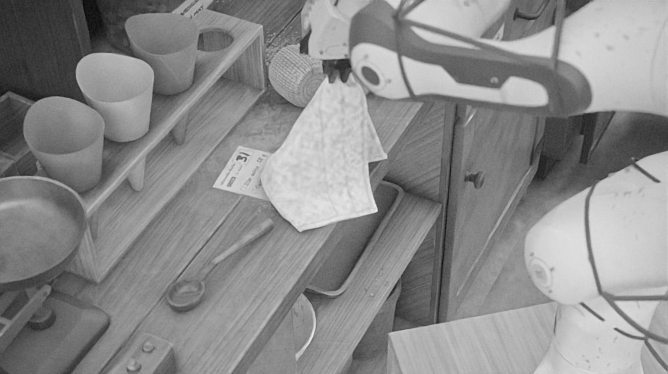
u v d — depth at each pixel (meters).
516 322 1.549
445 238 2.079
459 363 1.500
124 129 1.333
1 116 1.493
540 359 1.504
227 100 1.574
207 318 1.308
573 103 0.916
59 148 1.312
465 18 1.014
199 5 1.660
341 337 1.788
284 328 1.396
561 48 0.901
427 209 1.989
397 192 1.981
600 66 0.892
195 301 1.303
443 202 1.996
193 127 1.534
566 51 0.899
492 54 0.933
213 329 1.296
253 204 1.440
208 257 1.375
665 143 2.837
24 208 1.219
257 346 1.303
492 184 2.243
